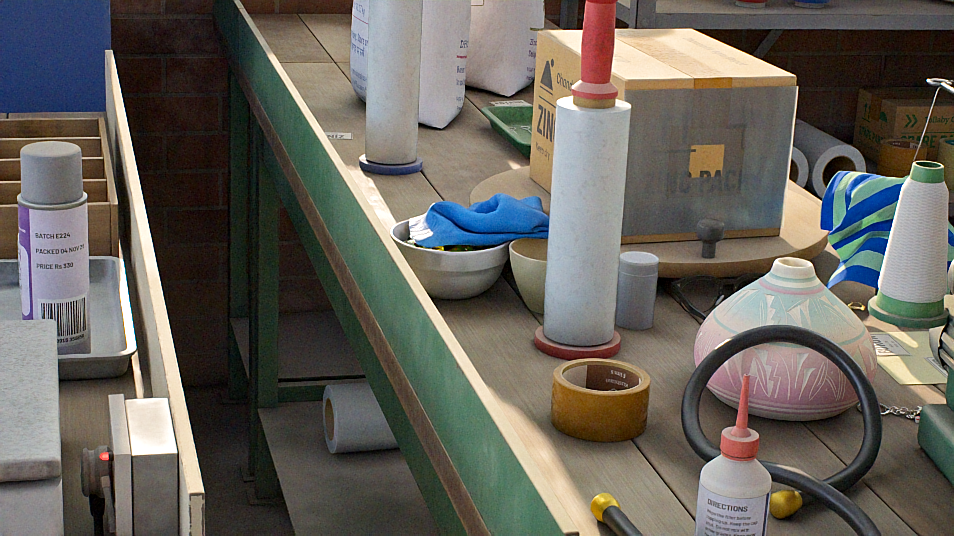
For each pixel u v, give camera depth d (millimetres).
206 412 3737
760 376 1615
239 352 3767
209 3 3603
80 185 1650
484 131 2705
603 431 1578
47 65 2746
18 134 2326
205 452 3541
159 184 3701
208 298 3810
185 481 1242
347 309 2268
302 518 2842
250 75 2941
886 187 1958
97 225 1967
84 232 1662
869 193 1958
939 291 1474
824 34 3963
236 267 3703
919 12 3464
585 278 1754
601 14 1691
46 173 1622
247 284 3722
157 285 1640
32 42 2729
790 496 1441
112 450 1332
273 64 2641
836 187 2008
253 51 2887
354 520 2844
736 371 1628
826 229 2023
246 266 3708
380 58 2391
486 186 2225
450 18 2692
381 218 2228
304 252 3830
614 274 1772
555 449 1561
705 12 3340
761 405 1628
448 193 2356
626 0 3433
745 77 1989
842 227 1963
